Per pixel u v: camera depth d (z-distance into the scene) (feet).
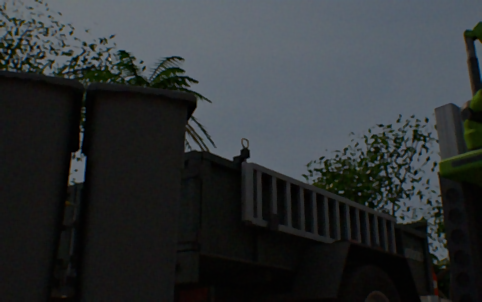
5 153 4.120
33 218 4.050
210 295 7.333
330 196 9.751
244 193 7.889
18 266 3.918
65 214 9.072
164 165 4.465
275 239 8.613
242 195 7.902
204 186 7.459
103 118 4.450
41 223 4.063
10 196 4.038
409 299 10.219
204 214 7.336
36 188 4.119
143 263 4.174
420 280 12.696
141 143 4.453
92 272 4.068
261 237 8.201
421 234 13.079
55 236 4.162
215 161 7.726
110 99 4.508
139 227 4.245
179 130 4.614
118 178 4.318
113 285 4.065
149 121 4.531
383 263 10.305
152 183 4.383
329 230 9.972
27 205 4.060
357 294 8.524
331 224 10.076
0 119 4.187
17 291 3.869
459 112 8.961
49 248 4.059
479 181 8.398
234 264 7.984
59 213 4.283
